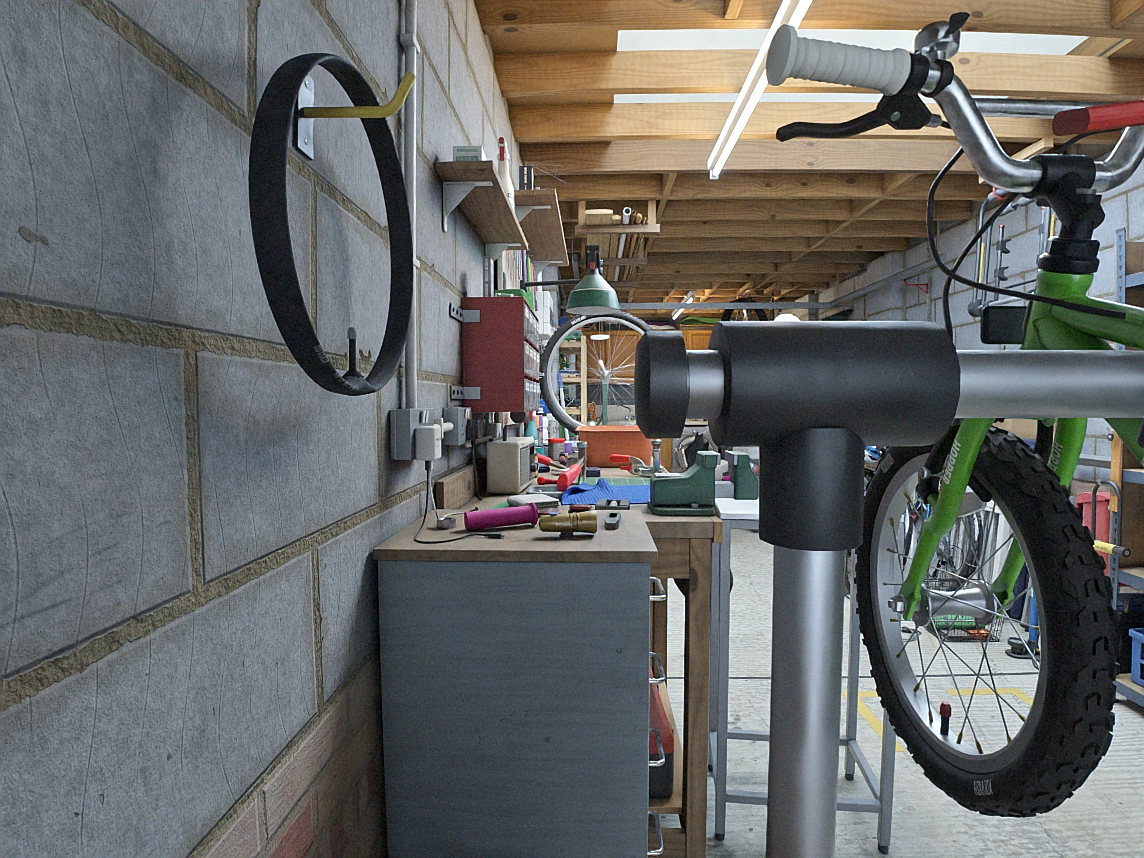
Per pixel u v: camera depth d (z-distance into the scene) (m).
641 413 0.268
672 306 5.523
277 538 0.637
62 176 0.365
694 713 1.266
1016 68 2.129
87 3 0.377
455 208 1.475
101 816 0.388
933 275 4.112
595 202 3.786
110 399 0.409
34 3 0.337
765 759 1.862
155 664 0.449
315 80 0.717
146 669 0.439
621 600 0.891
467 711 0.905
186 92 0.483
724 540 1.479
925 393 0.249
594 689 0.897
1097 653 0.407
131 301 0.428
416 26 1.131
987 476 0.513
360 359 0.872
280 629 0.639
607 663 0.895
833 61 0.423
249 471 0.585
